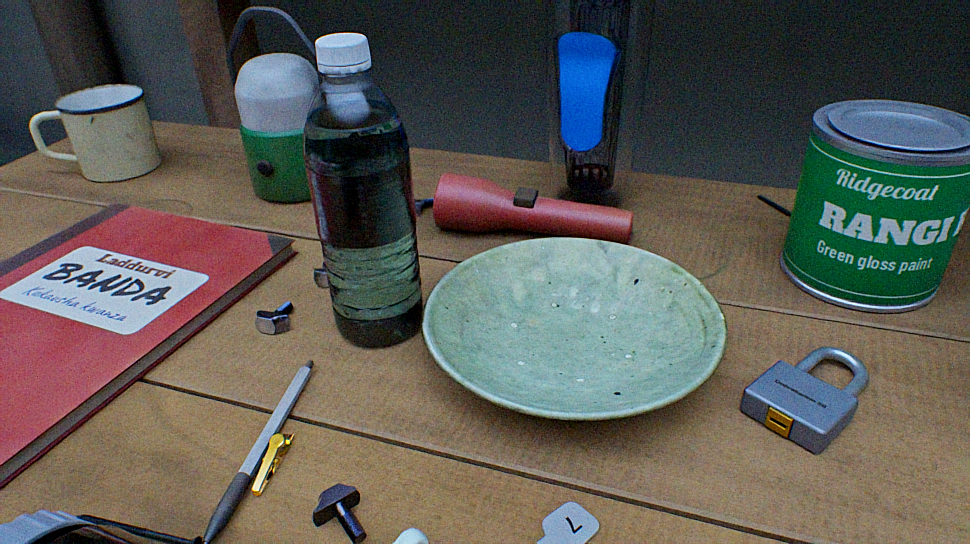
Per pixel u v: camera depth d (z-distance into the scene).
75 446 0.405
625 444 0.392
